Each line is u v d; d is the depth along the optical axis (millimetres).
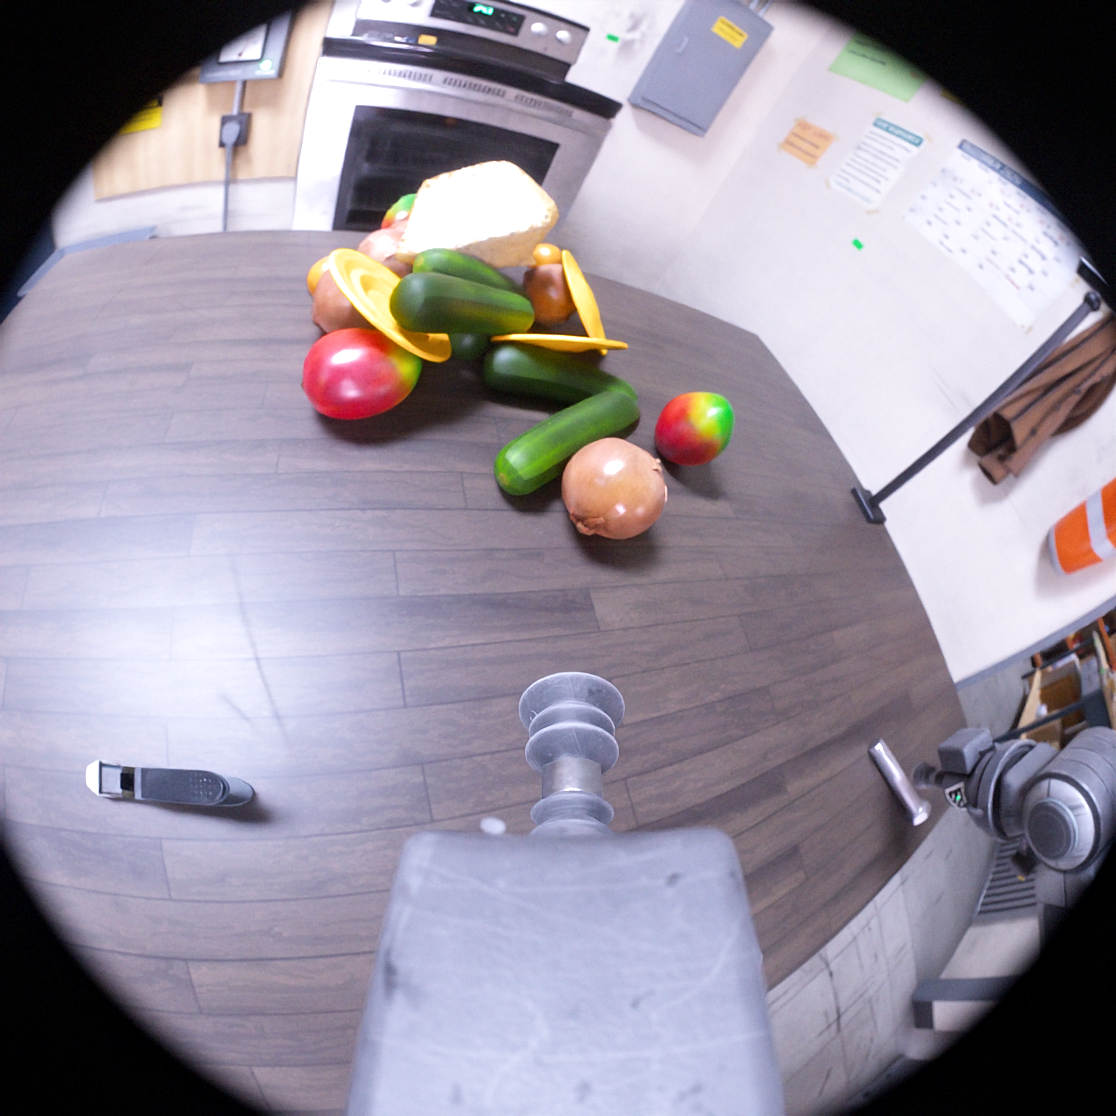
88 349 239
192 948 121
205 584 217
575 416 339
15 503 165
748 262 1622
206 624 207
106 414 227
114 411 231
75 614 168
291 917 154
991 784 174
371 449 308
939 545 1105
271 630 223
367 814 198
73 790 127
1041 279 596
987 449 885
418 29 668
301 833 179
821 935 239
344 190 789
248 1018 112
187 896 135
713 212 1721
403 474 308
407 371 289
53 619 158
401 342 273
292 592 238
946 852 1297
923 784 272
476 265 327
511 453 303
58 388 211
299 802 187
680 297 2047
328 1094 101
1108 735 107
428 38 529
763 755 304
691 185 1625
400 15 593
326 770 200
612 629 310
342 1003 138
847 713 362
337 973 147
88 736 146
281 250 398
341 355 263
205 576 219
